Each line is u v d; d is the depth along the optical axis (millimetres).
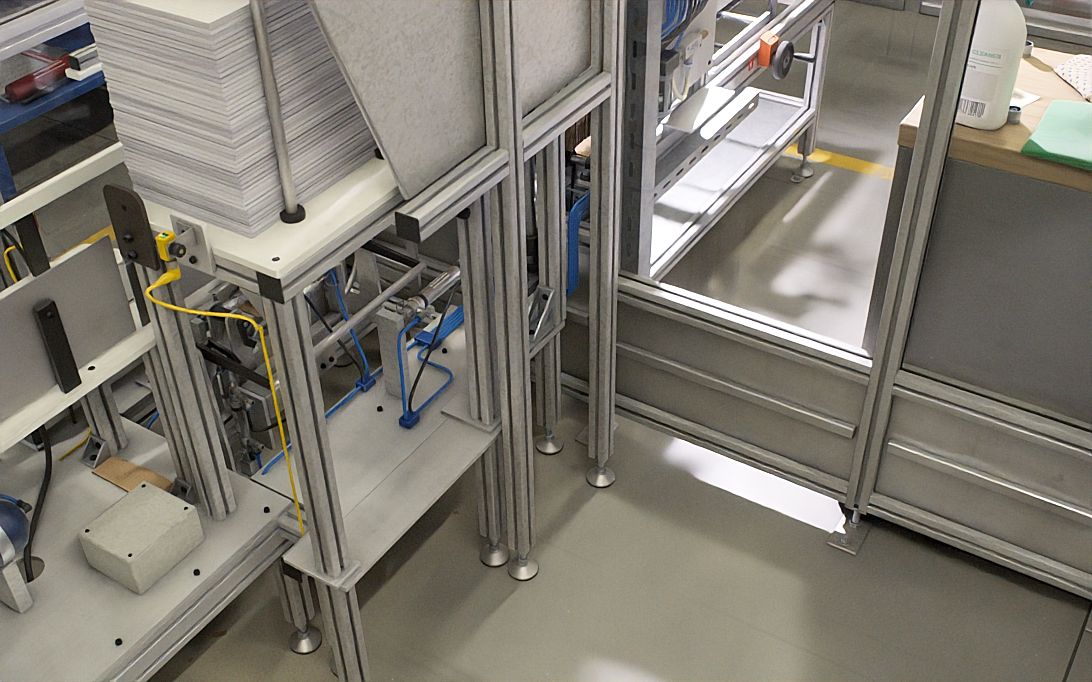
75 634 1788
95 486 2036
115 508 1887
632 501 2477
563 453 2597
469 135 1714
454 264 2232
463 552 2379
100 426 2053
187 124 1495
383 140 1546
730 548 2368
